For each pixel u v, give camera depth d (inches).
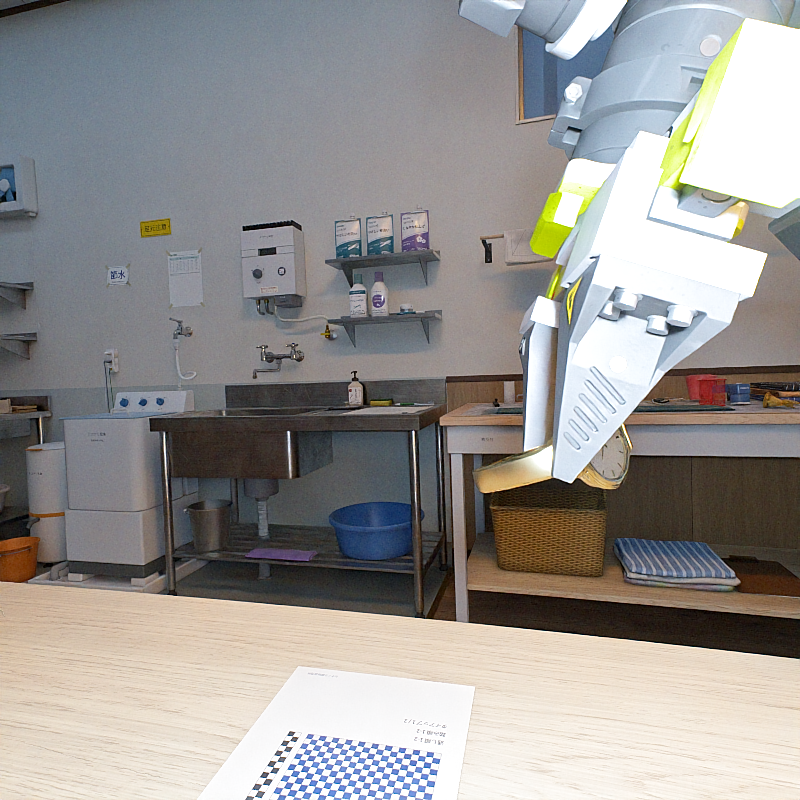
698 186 4.49
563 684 16.10
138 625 20.98
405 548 86.15
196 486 110.24
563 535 74.77
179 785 12.77
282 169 106.41
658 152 5.32
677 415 63.56
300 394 106.59
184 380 115.32
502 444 70.12
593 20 7.27
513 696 15.59
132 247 117.10
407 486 102.77
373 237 97.44
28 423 122.01
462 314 98.11
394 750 13.55
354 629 19.90
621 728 14.15
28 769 13.58
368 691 16.02
